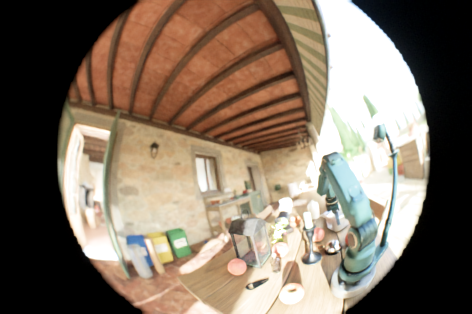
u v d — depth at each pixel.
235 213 3.277
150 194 1.568
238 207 3.397
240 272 0.283
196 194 2.467
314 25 0.224
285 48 0.775
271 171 5.918
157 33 0.380
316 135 2.218
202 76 1.281
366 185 1.887
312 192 1.620
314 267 0.210
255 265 0.334
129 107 1.267
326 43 0.281
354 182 0.175
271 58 1.045
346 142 15.971
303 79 1.109
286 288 0.133
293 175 5.182
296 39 0.527
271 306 0.094
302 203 1.195
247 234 0.377
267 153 6.190
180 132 2.593
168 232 1.495
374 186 1.465
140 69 0.705
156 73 0.964
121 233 0.730
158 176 1.843
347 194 0.169
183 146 2.624
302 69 0.951
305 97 1.473
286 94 1.777
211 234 2.287
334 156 0.244
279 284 0.189
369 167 2.713
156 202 1.609
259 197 3.940
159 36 0.461
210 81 1.379
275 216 1.064
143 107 1.555
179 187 2.168
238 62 1.081
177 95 1.557
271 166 5.955
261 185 5.481
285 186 5.335
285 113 2.354
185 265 0.981
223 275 0.288
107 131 1.010
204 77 1.308
